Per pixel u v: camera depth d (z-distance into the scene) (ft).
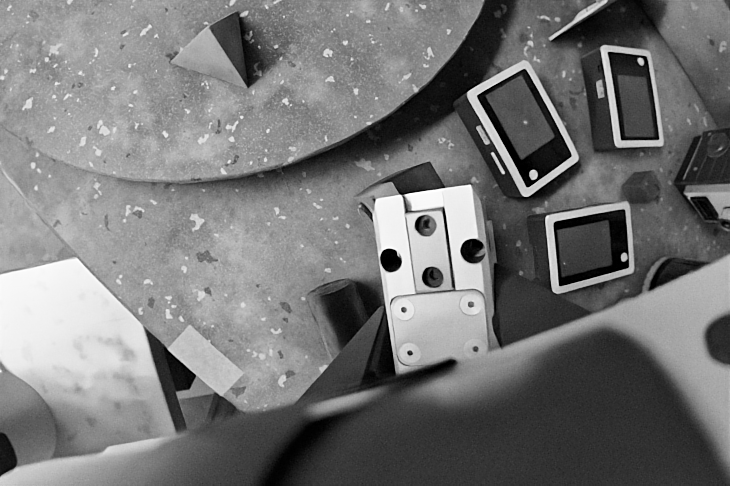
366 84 0.974
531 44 1.209
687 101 1.344
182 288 1.079
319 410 0.187
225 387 1.114
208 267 1.088
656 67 1.307
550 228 1.118
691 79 1.336
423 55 0.993
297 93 0.948
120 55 0.867
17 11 0.802
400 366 0.344
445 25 0.998
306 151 0.961
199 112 0.912
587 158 1.267
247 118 0.932
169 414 1.607
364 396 0.181
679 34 1.234
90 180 1.016
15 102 0.824
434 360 0.333
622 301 1.284
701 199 1.201
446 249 0.317
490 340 0.318
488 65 1.187
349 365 0.349
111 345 1.547
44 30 0.823
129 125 0.885
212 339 1.101
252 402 1.131
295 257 1.127
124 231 1.042
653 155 1.320
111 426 1.562
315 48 0.948
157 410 1.595
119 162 0.887
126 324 1.555
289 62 0.940
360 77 0.971
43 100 0.839
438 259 0.320
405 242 0.331
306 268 1.134
